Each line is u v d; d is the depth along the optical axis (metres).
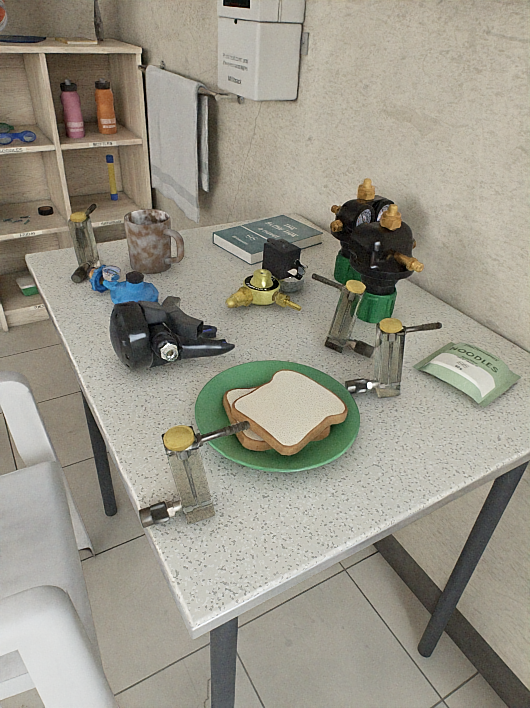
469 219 0.829
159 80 1.555
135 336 0.634
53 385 1.805
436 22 0.790
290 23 1.045
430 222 0.900
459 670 1.096
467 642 1.104
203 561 0.465
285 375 0.645
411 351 0.766
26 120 2.019
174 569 0.457
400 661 1.105
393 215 0.749
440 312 0.869
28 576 0.782
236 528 0.496
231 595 0.440
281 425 0.571
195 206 1.568
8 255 2.252
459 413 0.654
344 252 0.912
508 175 0.751
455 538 1.053
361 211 0.835
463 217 0.838
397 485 0.551
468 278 0.860
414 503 0.532
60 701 0.622
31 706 1.001
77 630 0.597
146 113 1.995
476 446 0.606
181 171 1.585
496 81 0.731
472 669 1.099
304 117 1.136
